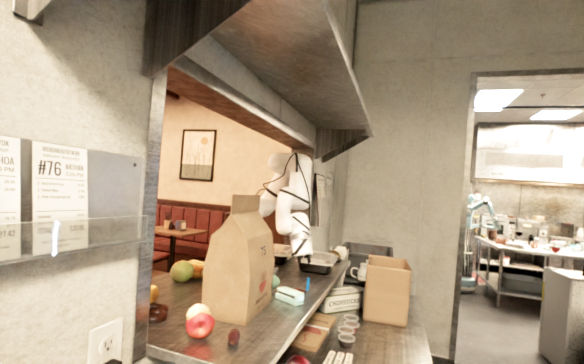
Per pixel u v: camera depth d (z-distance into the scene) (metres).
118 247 0.577
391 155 2.833
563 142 6.261
